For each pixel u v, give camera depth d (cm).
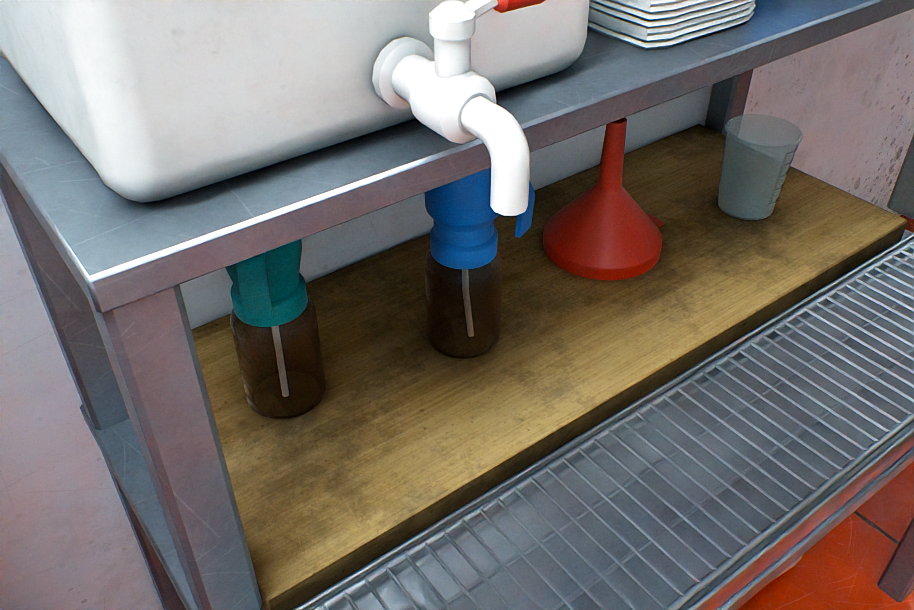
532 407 67.3
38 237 58.4
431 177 42.8
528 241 86.1
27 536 76.5
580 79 49.7
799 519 58.7
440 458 63.0
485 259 66.4
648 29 52.4
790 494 64.0
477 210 62.6
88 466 76.7
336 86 39.3
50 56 37.3
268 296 55.3
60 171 41.1
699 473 65.6
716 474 61.7
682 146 102.4
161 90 34.4
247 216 37.8
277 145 39.2
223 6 34.0
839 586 112.8
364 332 74.7
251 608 52.4
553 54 47.2
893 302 82.7
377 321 75.9
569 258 81.0
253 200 38.9
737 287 79.8
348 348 73.0
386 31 39.3
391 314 76.7
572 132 47.7
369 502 59.8
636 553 56.5
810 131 127.7
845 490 61.5
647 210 90.8
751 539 57.3
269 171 41.0
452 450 63.7
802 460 62.8
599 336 74.2
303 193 39.4
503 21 43.5
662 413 66.7
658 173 97.2
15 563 77.2
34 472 73.4
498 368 70.9
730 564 55.8
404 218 85.1
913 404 71.6
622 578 58.2
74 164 41.6
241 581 50.4
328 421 66.1
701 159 99.8
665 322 75.7
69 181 40.3
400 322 75.8
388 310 77.1
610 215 80.1
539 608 53.3
